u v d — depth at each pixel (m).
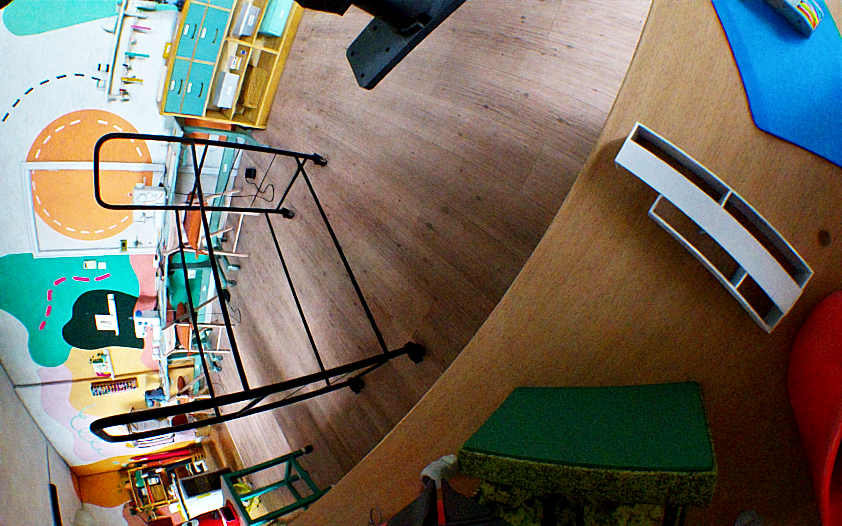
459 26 1.036
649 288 0.127
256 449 3.114
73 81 1.684
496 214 1.040
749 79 0.056
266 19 2.107
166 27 1.837
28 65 1.378
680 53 0.087
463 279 1.169
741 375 0.076
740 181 0.076
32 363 2.810
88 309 2.950
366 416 1.652
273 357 2.539
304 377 0.985
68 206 2.247
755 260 0.066
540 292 0.185
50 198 2.097
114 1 1.479
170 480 5.270
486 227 1.077
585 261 0.160
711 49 0.070
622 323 0.140
